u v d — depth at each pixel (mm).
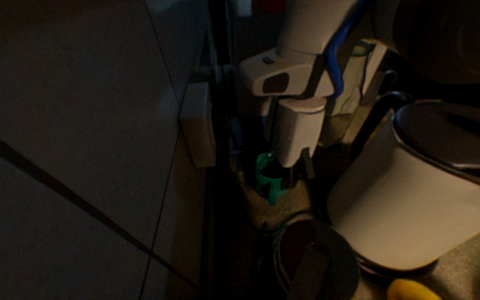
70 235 64
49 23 65
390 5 153
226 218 359
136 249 102
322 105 246
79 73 74
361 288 277
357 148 362
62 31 69
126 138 101
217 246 325
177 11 241
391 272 276
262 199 385
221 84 749
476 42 107
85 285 69
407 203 197
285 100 254
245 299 273
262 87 208
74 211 67
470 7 101
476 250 308
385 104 281
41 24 62
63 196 63
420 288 232
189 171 229
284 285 98
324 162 446
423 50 126
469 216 173
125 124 101
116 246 86
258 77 199
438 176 169
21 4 57
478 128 178
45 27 63
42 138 58
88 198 73
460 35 109
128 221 97
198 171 282
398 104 254
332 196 315
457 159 160
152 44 149
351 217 266
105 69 90
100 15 91
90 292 71
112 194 86
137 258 102
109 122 89
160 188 139
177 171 183
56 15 68
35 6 61
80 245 68
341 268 90
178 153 191
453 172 161
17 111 53
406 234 216
